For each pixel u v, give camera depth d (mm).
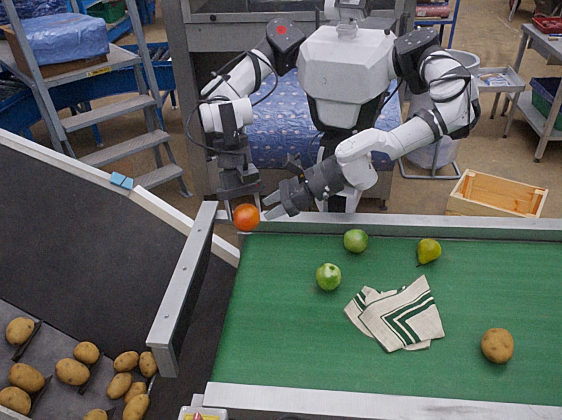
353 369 1057
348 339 1126
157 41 6427
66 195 1591
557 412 902
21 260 1472
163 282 1646
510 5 6970
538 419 892
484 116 3994
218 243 1708
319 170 1061
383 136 1016
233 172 1079
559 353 1068
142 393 1500
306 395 955
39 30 2513
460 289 1246
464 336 1119
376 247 1403
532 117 3449
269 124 2216
